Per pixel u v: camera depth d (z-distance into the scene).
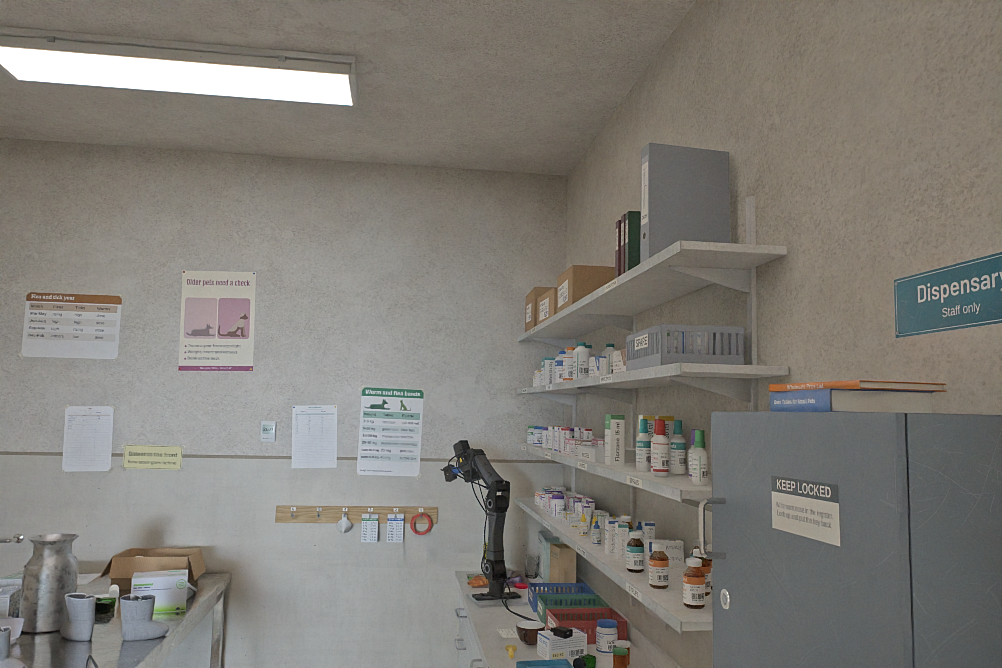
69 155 3.574
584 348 2.698
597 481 3.097
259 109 3.128
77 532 3.409
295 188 3.702
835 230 1.460
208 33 2.498
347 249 3.706
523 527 3.681
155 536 3.451
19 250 3.500
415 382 3.684
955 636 0.816
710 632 1.954
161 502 3.470
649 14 2.312
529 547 3.675
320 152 3.637
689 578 1.609
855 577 0.896
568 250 3.810
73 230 3.541
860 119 1.393
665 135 2.443
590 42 2.495
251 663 3.451
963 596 0.822
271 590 3.495
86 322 3.506
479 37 2.480
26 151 3.549
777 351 1.666
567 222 3.859
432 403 3.684
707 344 1.783
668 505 2.287
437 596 3.593
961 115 1.139
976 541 0.831
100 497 3.437
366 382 3.652
